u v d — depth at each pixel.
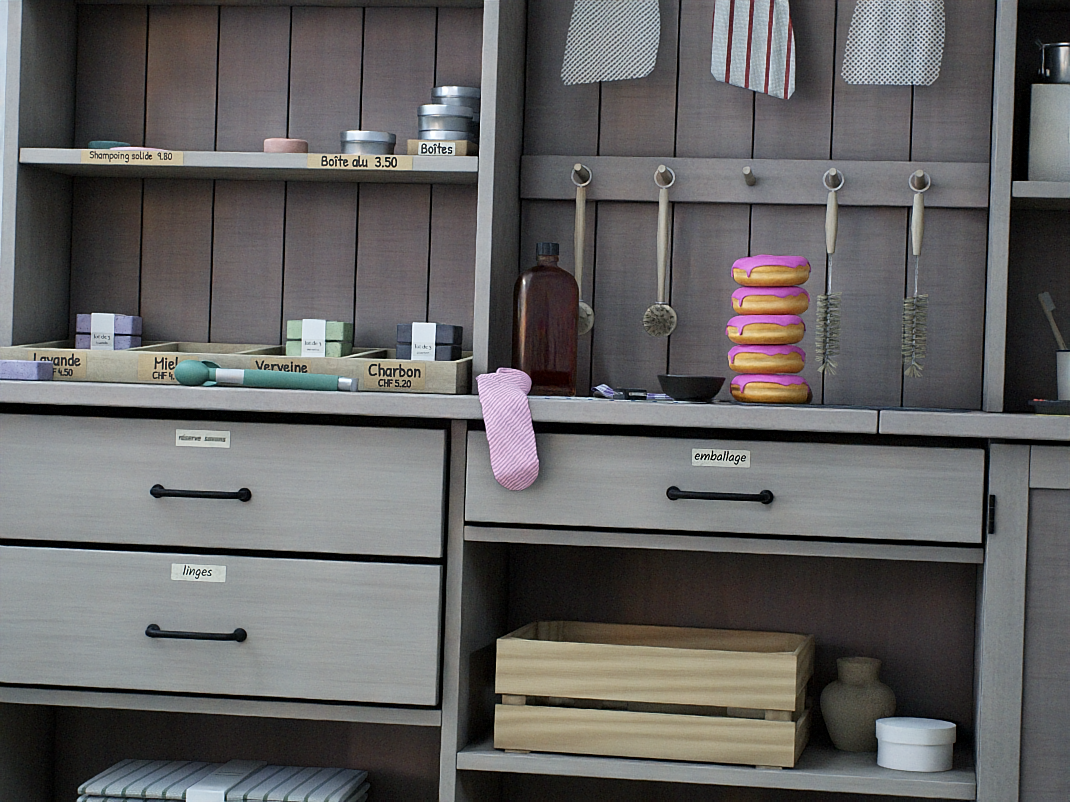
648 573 3.500
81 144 3.635
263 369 3.291
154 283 3.617
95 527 3.238
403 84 3.555
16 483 3.255
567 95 3.516
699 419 3.079
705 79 3.484
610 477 3.126
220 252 3.600
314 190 3.577
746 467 3.097
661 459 3.115
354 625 3.181
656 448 3.116
